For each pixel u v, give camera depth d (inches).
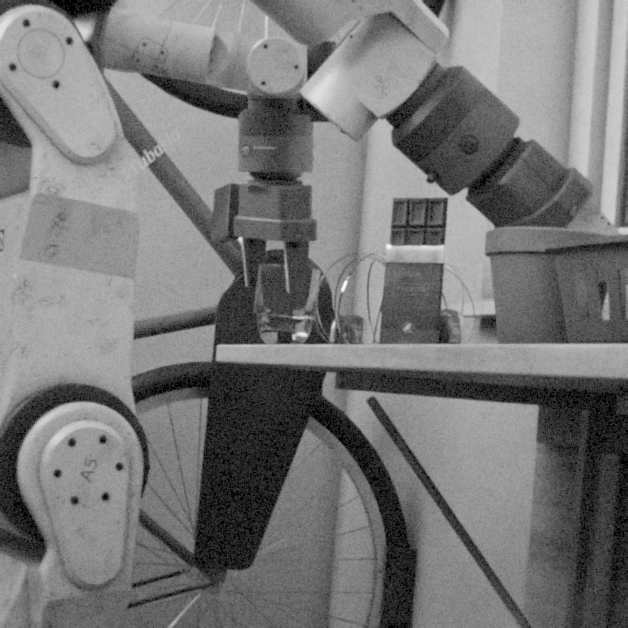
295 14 41.37
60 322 47.15
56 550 45.50
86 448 45.67
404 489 91.09
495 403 79.67
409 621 87.84
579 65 84.46
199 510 82.05
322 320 84.71
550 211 44.21
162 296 98.80
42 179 45.74
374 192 101.62
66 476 45.31
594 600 65.41
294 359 55.68
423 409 89.39
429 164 44.97
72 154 45.98
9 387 46.29
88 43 48.78
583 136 83.21
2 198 50.91
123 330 48.34
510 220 46.26
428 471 87.71
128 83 98.31
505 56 83.74
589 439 64.67
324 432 87.20
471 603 80.10
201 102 84.79
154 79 84.04
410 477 90.34
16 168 51.18
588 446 64.64
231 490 82.69
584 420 64.86
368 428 98.29
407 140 44.67
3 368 47.02
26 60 45.06
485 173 44.95
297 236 62.56
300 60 61.27
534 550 71.97
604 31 83.18
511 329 39.98
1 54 44.63
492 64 84.31
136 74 98.51
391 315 53.29
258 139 62.62
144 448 48.16
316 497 102.17
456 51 89.71
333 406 87.23
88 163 46.40
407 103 44.36
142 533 98.00
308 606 101.81
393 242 53.63
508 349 37.86
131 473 46.88
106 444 46.03
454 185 45.09
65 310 47.24
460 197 87.01
